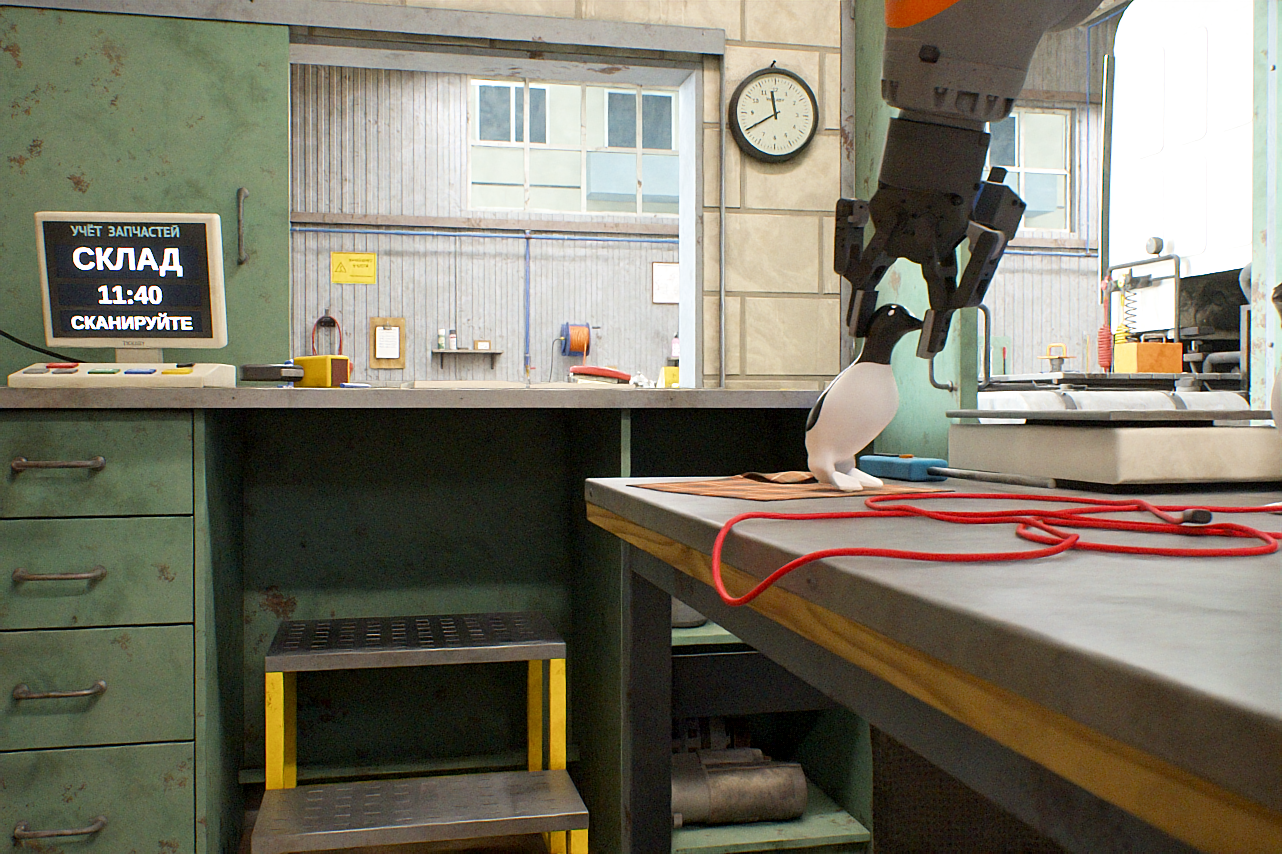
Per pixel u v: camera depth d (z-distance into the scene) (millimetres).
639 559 1011
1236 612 381
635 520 888
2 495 1895
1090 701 319
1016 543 576
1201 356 6924
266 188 2495
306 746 2548
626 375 2573
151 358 2217
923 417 2394
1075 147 12952
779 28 2775
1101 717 314
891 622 443
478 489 2623
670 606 1058
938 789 1200
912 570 480
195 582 1962
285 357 2507
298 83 11123
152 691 1949
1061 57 12886
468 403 2025
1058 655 334
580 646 2555
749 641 710
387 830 1889
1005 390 5693
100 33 2419
